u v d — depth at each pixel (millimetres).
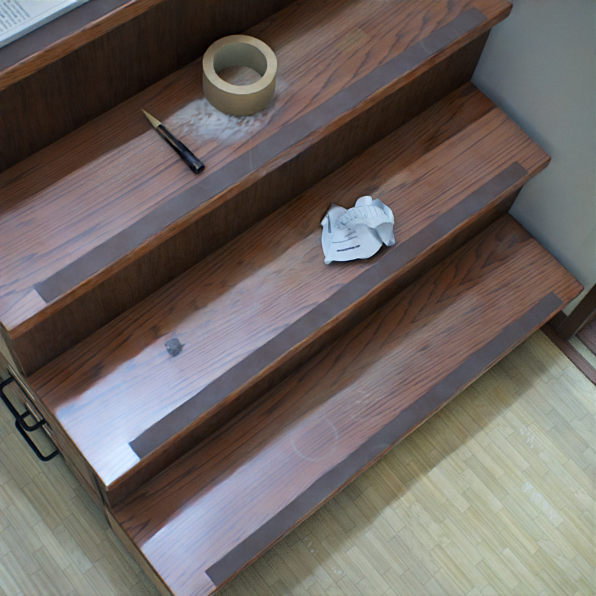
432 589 1822
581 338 2072
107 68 1353
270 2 1506
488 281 1866
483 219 1842
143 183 1384
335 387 1745
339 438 1705
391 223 1580
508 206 1902
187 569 1586
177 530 1612
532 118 1743
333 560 1830
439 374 1773
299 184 1620
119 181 1383
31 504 1829
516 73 1709
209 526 1620
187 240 1488
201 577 1583
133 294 1506
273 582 1803
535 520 1895
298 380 1746
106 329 1520
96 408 1463
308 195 1657
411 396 1750
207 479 1654
